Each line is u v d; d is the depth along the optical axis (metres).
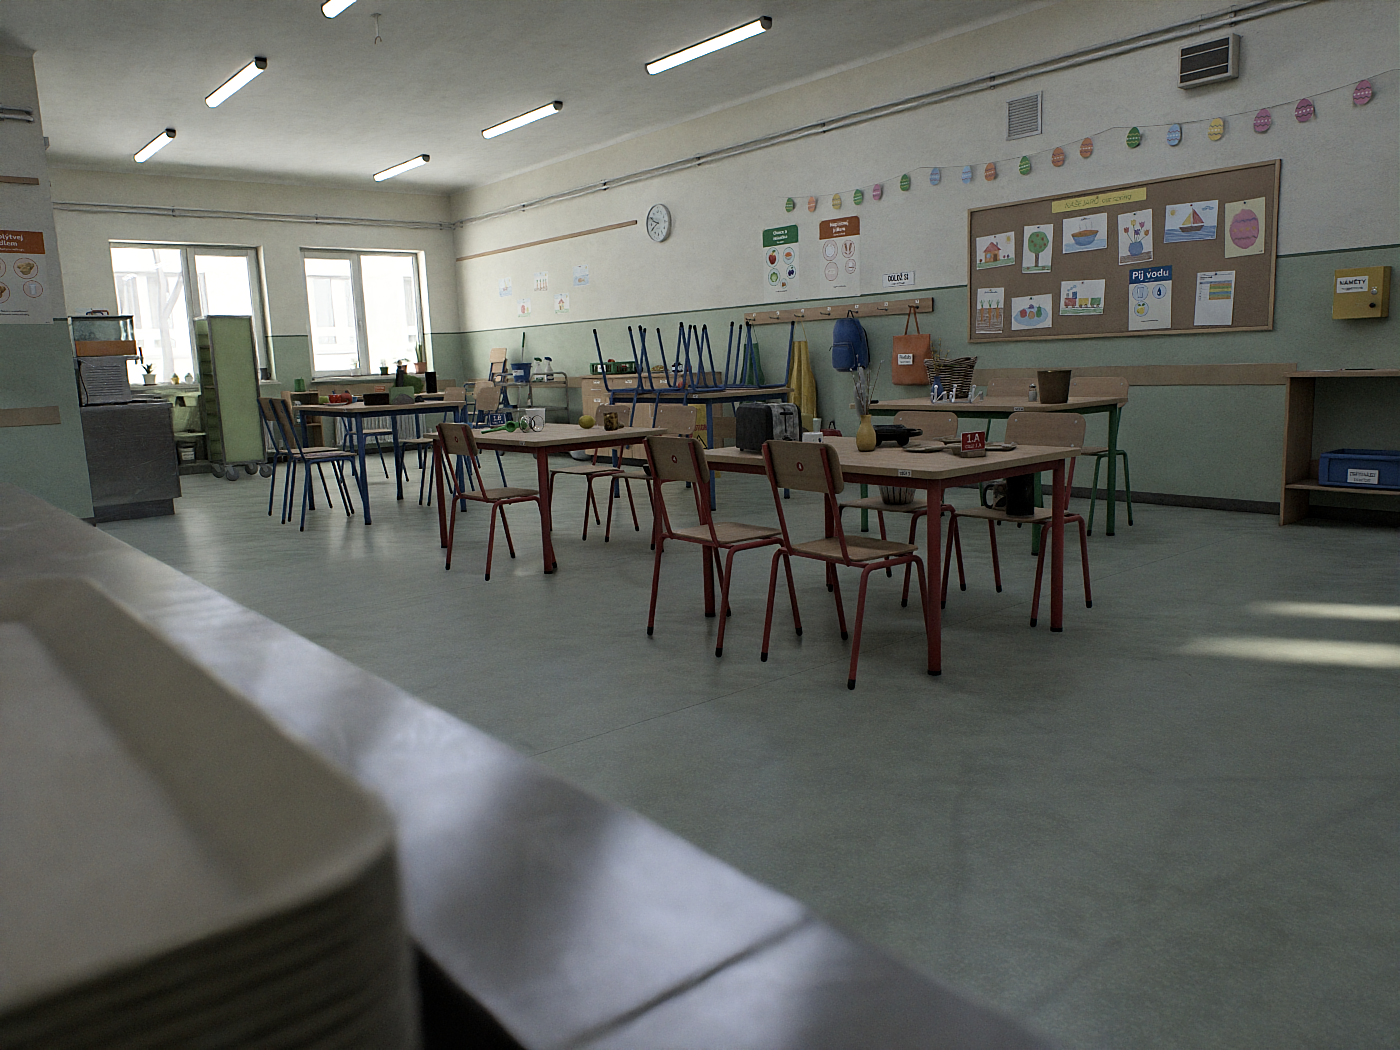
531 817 0.362
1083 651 3.369
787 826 2.206
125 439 7.364
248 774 0.291
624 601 4.319
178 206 10.818
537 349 11.606
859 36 7.048
